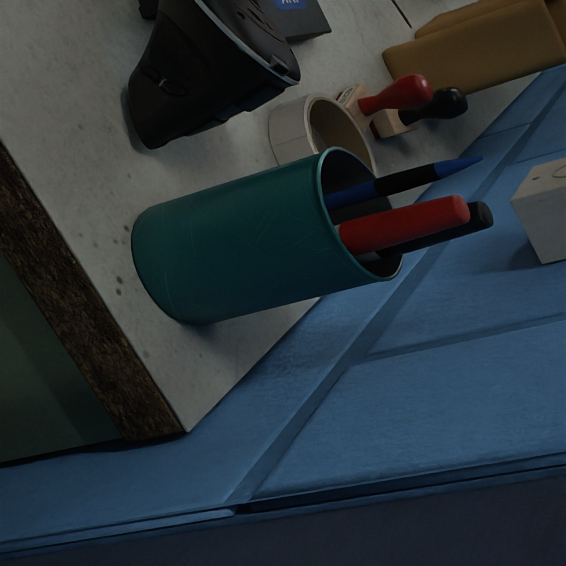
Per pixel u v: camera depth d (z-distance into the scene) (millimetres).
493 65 841
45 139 461
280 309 582
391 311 564
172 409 471
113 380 474
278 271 458
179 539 395
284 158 639
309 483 380
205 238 465
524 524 316
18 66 464
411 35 960
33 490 488
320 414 444
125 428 484
